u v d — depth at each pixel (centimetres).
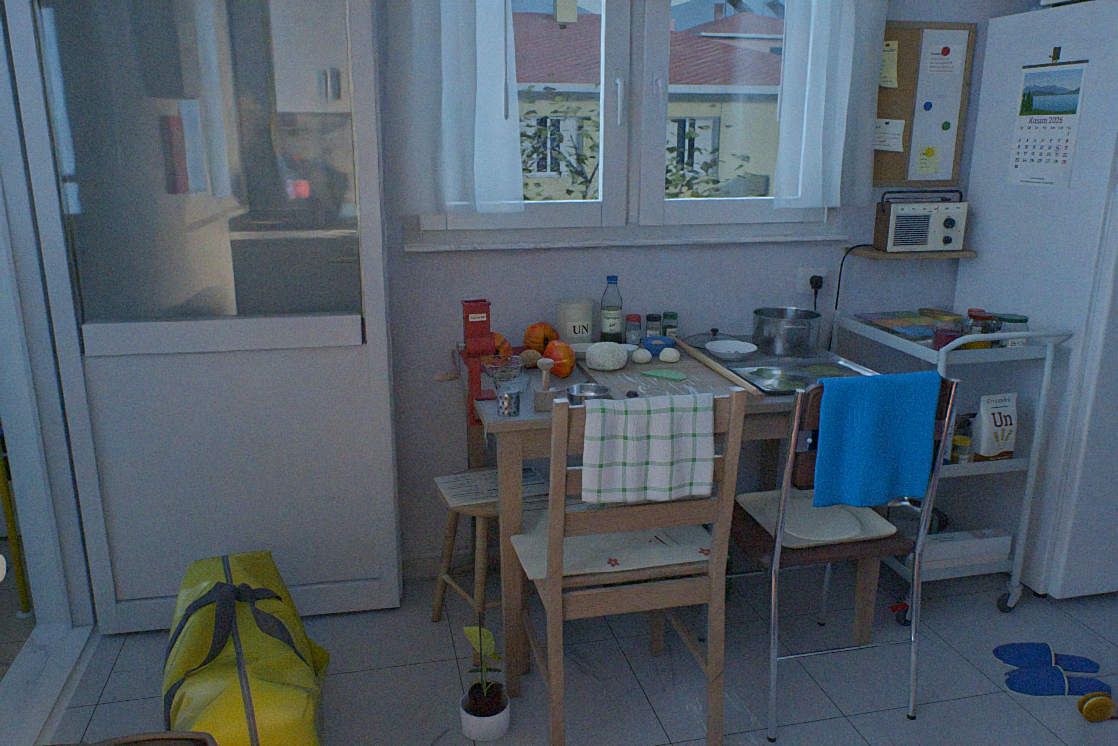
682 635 215.6
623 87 250.5
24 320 226.9
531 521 214.4
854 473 188.9
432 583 276.9
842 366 242.2
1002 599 258.3
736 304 281.0
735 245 275.7
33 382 230.6
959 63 275.5
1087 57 235.5
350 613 259.6
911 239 270.3
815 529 211.7
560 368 228.7
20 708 216.8
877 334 260.4
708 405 175.8
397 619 256.4
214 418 237.0
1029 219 258.9
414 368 263.2
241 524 246.1
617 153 260.8
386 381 241.7
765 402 211.3
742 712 215.5
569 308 253.6
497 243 257.1
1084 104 237.3
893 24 266.7
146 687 225.0
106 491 236.7
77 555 245.5
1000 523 278.1
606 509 180.9
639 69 257.9
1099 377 239.4
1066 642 245.1
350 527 252.3
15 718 213.1
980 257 280.1
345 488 249.0
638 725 210.7
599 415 170.2
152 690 223.8
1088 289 239.5
